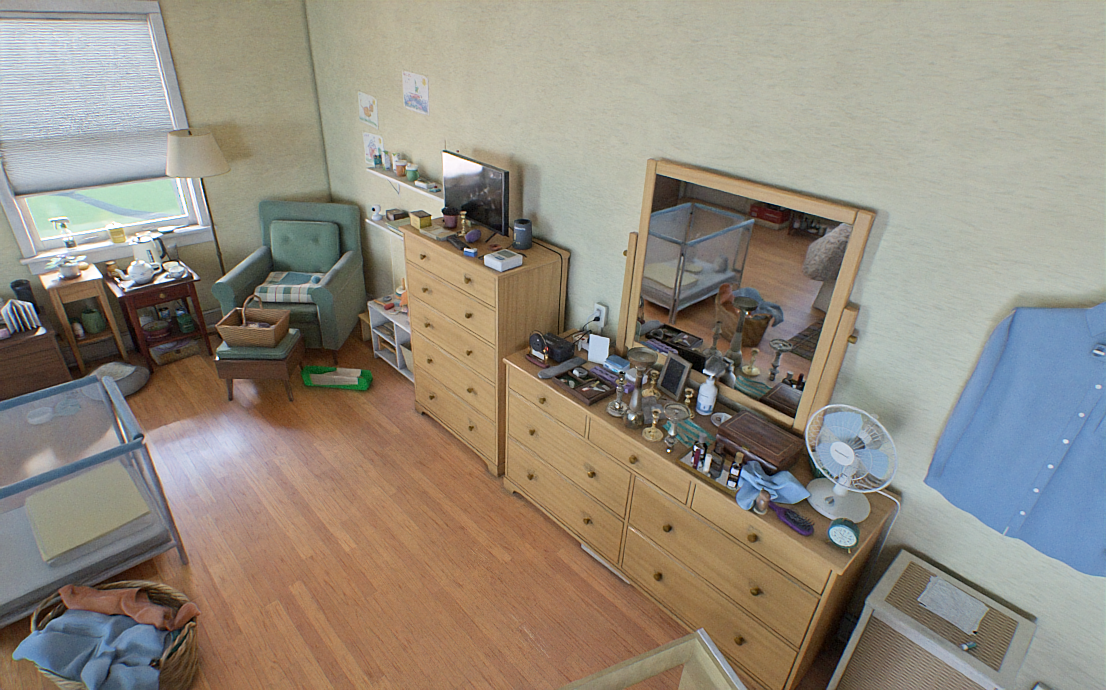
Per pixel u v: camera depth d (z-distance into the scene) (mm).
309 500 3132
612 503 2622
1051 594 1929
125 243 4040
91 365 4145
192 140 3822
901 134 1833
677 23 2252
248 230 4602
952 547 2115
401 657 2411
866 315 2080
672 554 2436
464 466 3409
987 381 1753
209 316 4636
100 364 4160
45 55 3469
